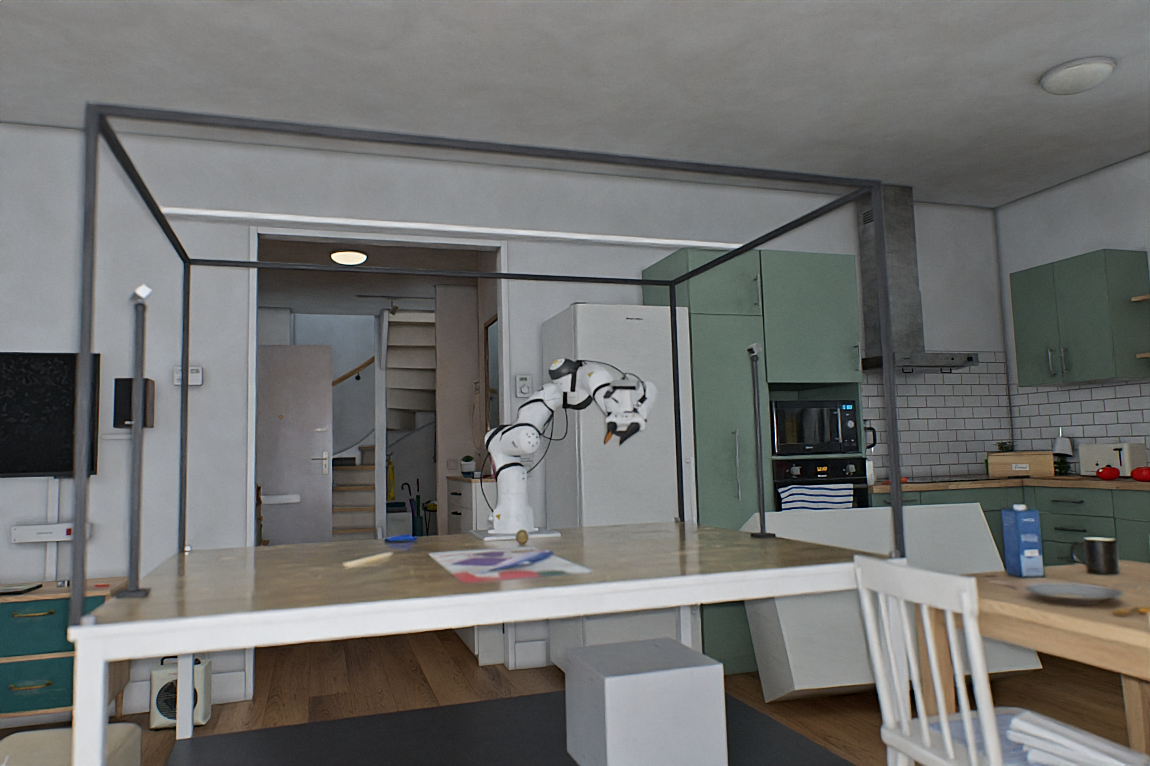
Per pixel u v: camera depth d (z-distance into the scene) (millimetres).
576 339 3772
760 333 4120
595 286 4513
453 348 7412
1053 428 5032
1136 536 3918
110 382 3714
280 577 2016
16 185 3675
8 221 3650
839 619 3387
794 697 3420
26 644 3154
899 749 1824
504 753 2380
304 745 2492
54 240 3700
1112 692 3519
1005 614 1871
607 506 3723
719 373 4024
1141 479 3917
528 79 3396
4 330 3603
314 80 3353
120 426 3540
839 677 3259
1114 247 4656
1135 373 4354
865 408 4990
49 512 3572
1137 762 1592
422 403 9516
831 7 2902
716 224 4795
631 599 1816
